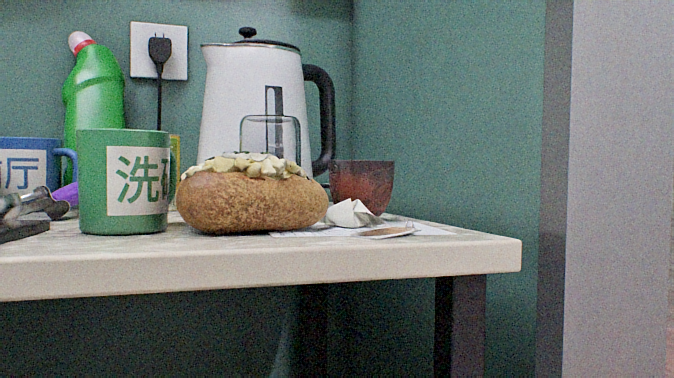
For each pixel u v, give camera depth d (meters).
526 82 0.583
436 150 0.753
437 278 0.555
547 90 0.549
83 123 0.796
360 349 0.999
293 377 1.025
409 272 0.487
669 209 0.566
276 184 0.529
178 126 0.940
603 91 0.532
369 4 0.962
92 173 0.502
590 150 0.530
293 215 0.540
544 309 0.553
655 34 0.550
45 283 0.394
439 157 0.746
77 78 0.818
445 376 0.541
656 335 0.568
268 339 1.006
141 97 0.919
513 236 0.602
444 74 0.734
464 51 0.690
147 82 0.921
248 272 0.441
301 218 0.547
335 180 0.632
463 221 0.692
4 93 0.855
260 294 0.998
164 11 0.925
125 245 0.451
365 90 0.978
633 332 0.558
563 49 0.529
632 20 0.540
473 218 0.672
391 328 0.881
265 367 1.007
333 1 1.019
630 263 0.552
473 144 0.672
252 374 0.999
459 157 0.701
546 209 0.551
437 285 0.555
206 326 0.969
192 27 0.940
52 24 0.872
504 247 0.518
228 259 0.435
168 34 0.920
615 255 0.546
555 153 0.539
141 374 0.937
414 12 0.811
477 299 0.537
